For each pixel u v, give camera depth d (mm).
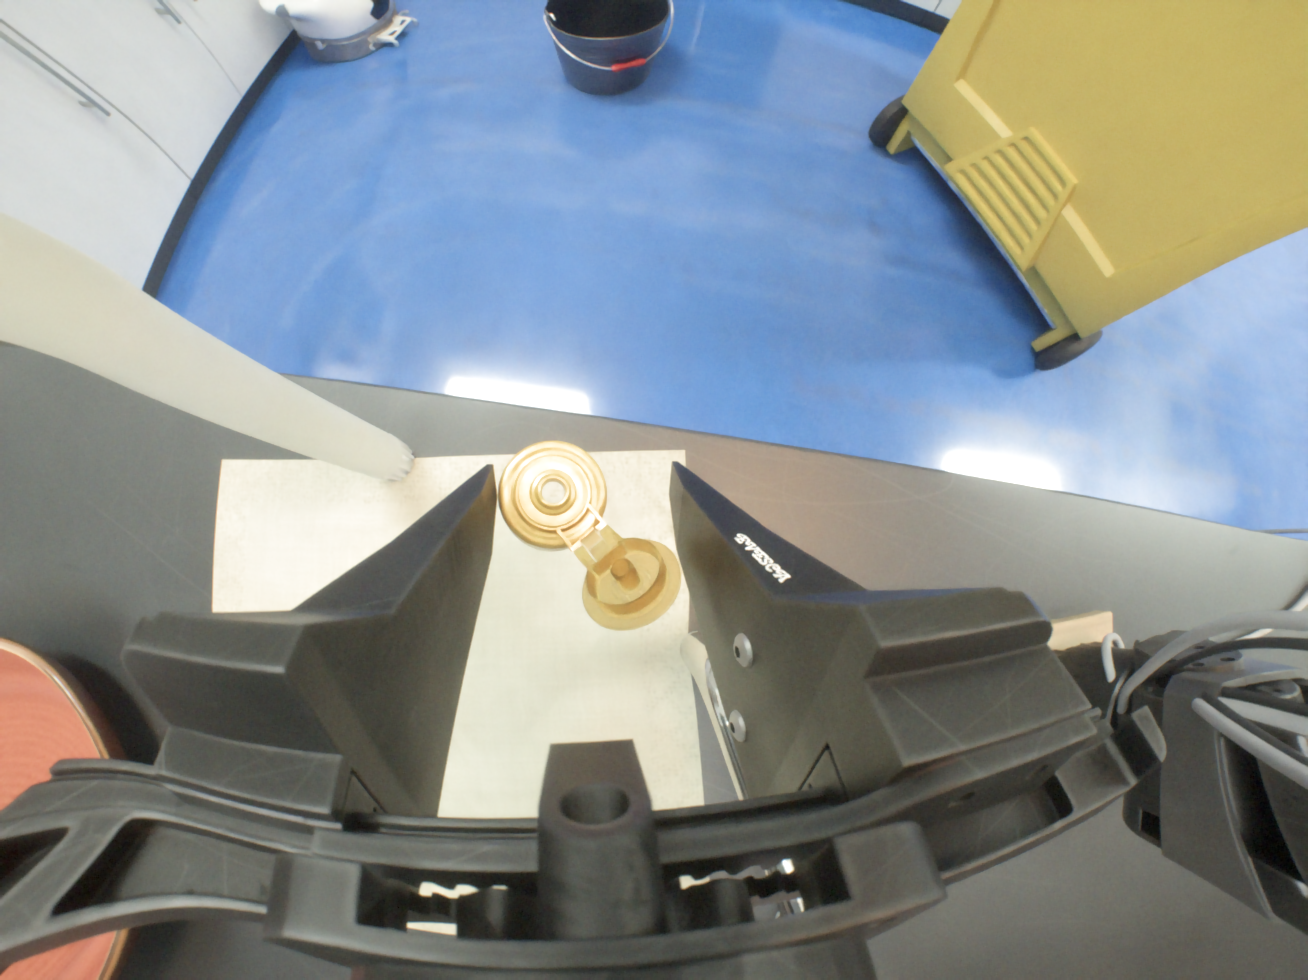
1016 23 703
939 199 1310
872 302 1230
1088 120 715
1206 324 1358
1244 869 101
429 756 80
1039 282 1092
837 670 60
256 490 241
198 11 851
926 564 258
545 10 1047
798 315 1208
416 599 76
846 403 1177
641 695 237
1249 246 548
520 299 1170
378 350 1127
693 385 1159
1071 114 743
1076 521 269
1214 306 1384
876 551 258
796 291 1220
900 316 1229
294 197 1188
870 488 263
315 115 1244
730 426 1148
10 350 241
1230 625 96
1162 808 121
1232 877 103
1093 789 56
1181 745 117
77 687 172
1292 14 448
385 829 53
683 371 1164
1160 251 730
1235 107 500
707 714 238
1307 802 93
